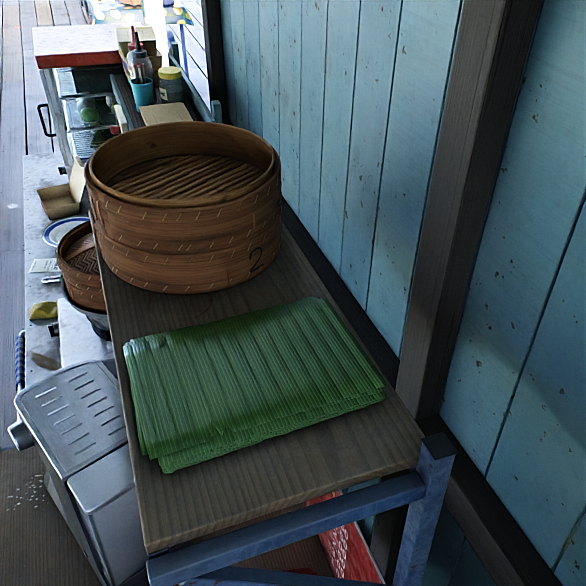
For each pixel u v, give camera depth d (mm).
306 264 895
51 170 2447
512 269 706
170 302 818
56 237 2041
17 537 1123
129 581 973
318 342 729
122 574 958
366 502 594
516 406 757
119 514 871
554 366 673
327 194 1232
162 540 546
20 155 4386
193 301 820
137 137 929
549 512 742
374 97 948
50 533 1128
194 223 761
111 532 880
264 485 589
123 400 676
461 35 640
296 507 1170
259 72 1516
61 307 1612
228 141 957
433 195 754
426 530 665
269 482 592
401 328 1025
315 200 1310
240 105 1769
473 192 699
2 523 1145
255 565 1079
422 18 780
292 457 615
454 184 706
